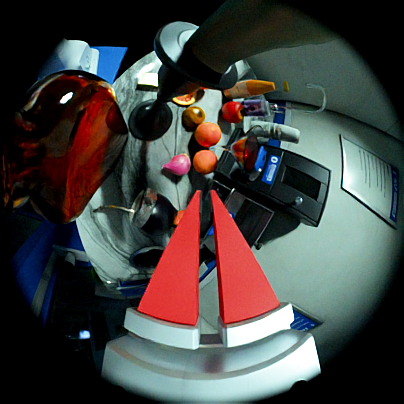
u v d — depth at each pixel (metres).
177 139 0.187
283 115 0.304
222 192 0.354
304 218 0.150
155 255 0.363
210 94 0.163
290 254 0.221
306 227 0.207
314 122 0.160
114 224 0.154
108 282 0.139
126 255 0.198
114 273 0.166
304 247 0.187
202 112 0.156
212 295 0.367
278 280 0.205
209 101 0.175
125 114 0.087
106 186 0.120
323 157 0.163
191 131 0.197
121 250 0.182
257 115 0.202
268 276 0.245
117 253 0.172
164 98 0.053
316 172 0.134
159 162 0.186
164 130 0.153
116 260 0.171
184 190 0.262
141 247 0.232
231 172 0.338
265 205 0.345
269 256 0.281
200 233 0.378
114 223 0.154
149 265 0.304
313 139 0.192
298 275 0.153
